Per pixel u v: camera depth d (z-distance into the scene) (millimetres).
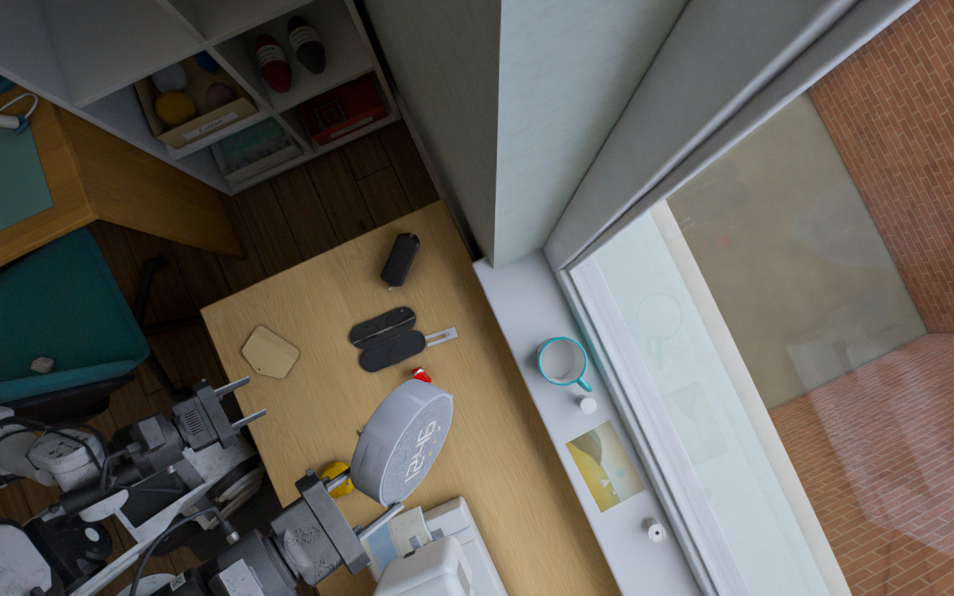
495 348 1011
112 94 1219
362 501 993
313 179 1792
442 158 925
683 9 238
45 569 692
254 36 1403
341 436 1001
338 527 514
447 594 693
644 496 883
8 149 1044
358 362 1011
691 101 262
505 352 1010
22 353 1289
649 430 826
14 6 950
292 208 1785
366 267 1023
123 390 1747
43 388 992
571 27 210
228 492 1099
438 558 738
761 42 197
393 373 1009
